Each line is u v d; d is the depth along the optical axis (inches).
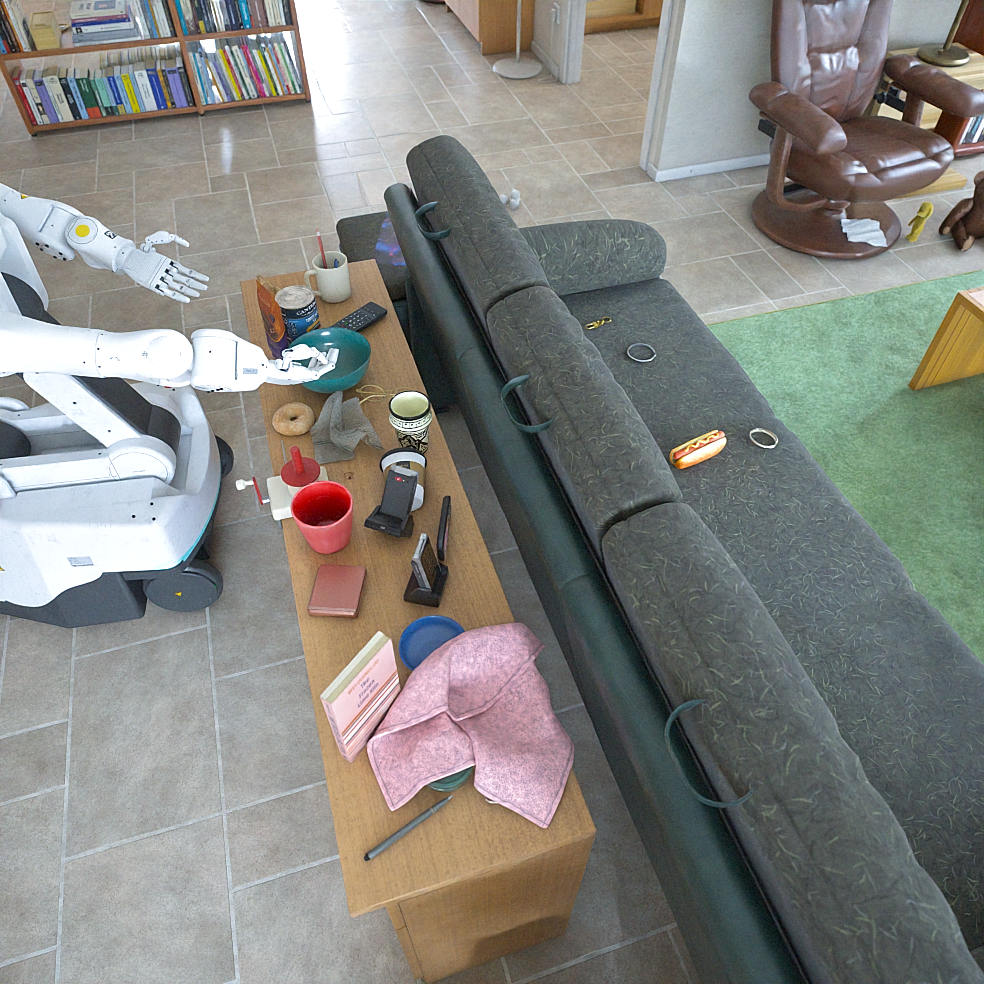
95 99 150.52
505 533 86.68
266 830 65.43
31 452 76.48
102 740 70.63
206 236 127.88
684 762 37.18
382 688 43.40
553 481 49.57
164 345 50.34
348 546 54.74
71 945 59.74
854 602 62.28
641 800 41.36
